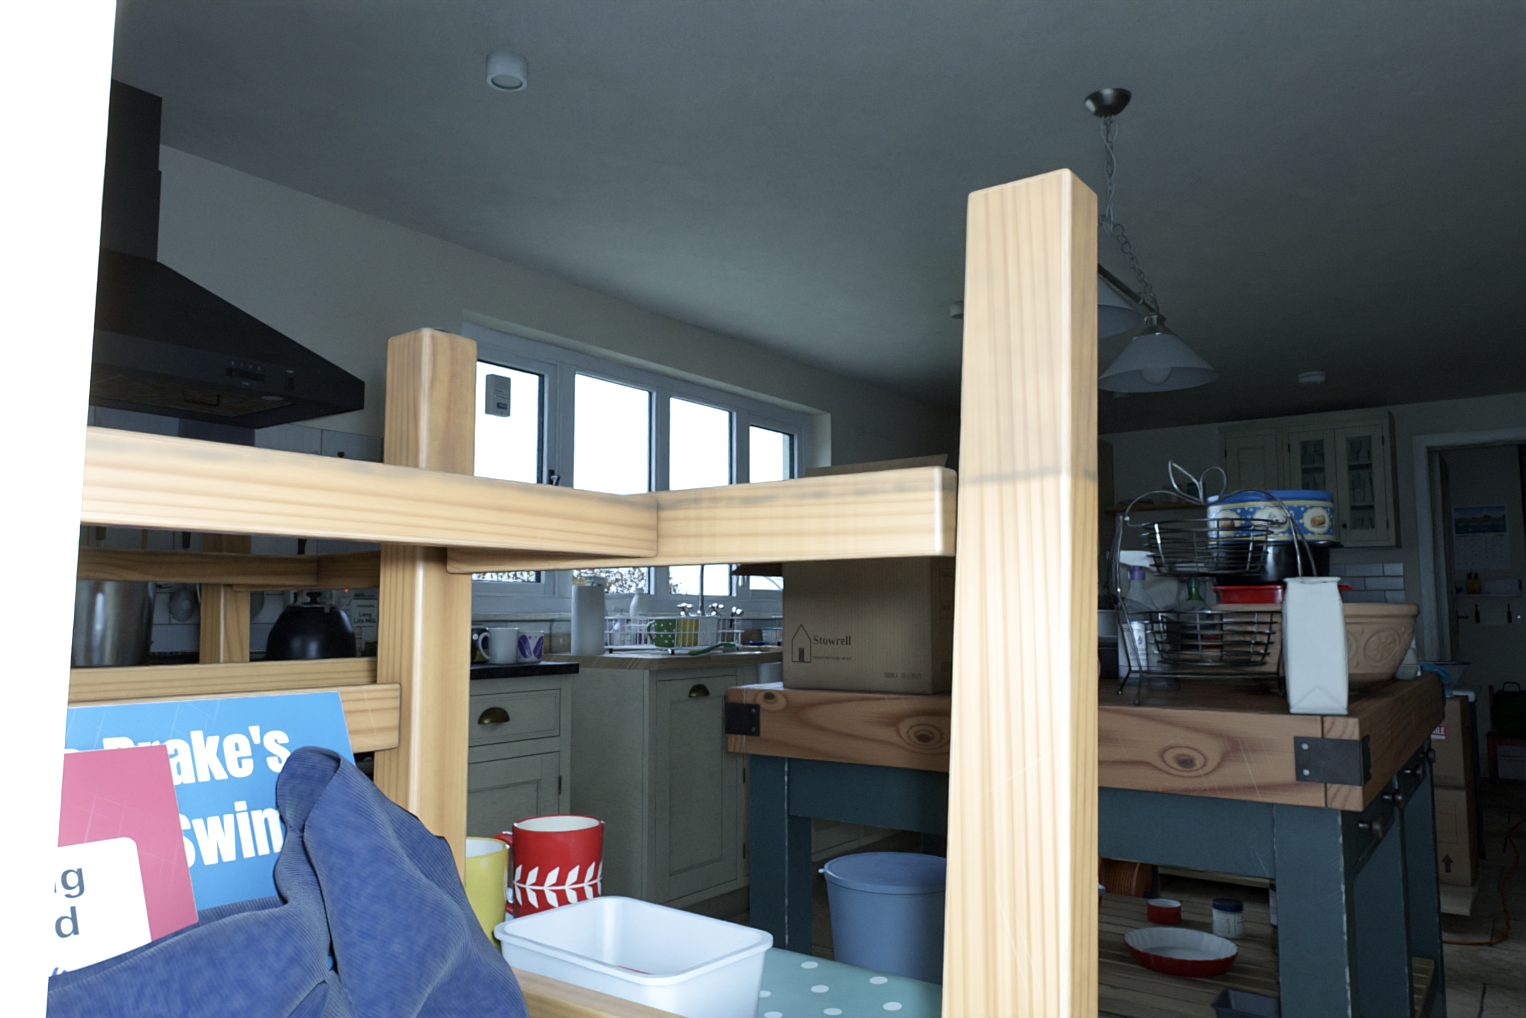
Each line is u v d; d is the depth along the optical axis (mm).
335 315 3149
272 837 516
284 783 507
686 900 3387
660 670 3347
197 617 2769
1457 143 2772
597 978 684
